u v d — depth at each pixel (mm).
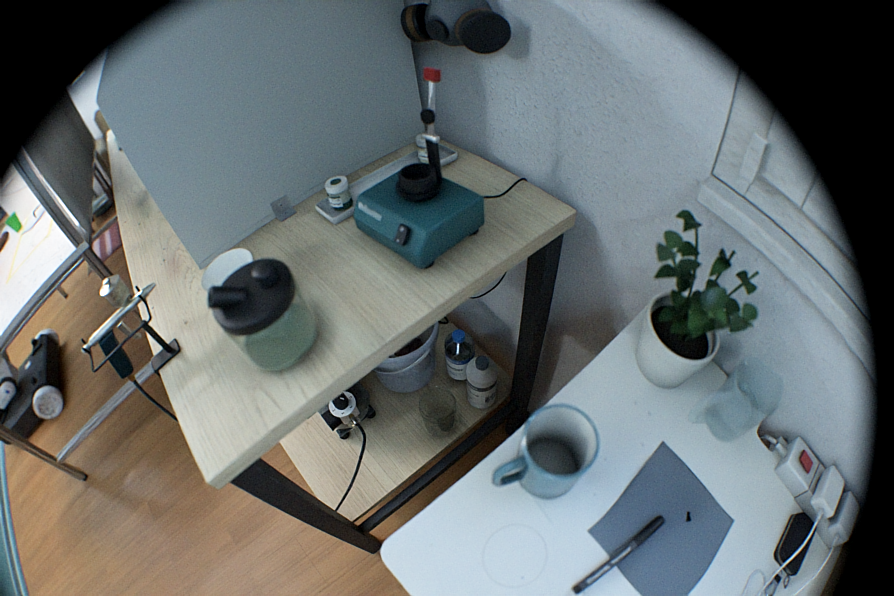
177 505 1342
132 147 371
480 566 442
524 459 404
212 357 505
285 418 450
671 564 401
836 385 310
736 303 340
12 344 2110
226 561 1231
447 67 547
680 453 460
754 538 386
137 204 778
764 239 296
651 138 374
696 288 473
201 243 559
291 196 610
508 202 561
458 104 606
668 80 288
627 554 407
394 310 494
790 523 369
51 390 1547
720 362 506
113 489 1406
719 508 416
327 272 540
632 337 543
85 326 1923
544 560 434
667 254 330
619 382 516
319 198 625
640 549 417
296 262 559
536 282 673
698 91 267
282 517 1281
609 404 505
